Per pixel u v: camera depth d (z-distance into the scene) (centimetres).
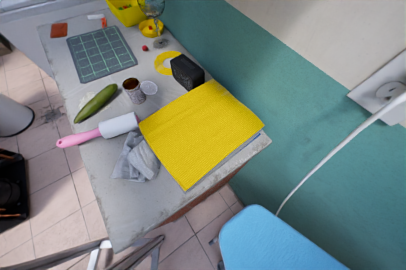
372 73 22.0
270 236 36.0
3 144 133.2
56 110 150.0
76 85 56.1
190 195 40.5
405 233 29.3
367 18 20.0
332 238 48.0
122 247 35.1
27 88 161.0
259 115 47.9
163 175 42.6
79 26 71.9
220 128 41.5
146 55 64.3
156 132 40.9
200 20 48.9
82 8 80.8
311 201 47.3
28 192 116.8
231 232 36.1
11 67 173.5
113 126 43.6
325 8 22.8
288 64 31.6
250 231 36.3
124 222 37.2
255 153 46.4
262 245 35.2
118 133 45.0
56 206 113.0
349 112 26.7
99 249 92.1
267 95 40.9
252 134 42.0
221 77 55.3
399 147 23.7
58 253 67.0
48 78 168.0
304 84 30.9
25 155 129.4
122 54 63.8
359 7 20.1
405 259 31.8
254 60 38.6
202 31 50.9
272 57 33.9
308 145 37.6
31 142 134.6
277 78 35.6
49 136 137.6
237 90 51.1
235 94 53.2
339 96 26.8
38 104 152.5
